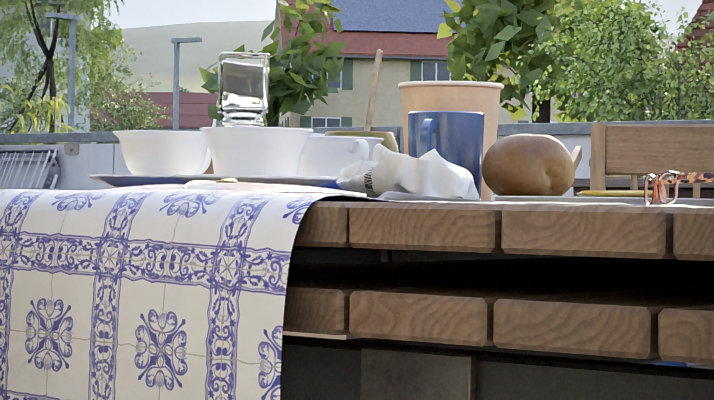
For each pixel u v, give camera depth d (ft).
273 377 3.215
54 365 3.616
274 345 3.216
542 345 2.944
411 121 6.213
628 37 54.178
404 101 6.528
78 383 3.569
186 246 3.401
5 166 25.772
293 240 3.229
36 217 3.710
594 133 11.527
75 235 3.615
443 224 3.078
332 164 5.945
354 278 3.761
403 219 3.134
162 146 5.700
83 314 3.567
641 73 56.084
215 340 3.314
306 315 3.277
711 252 2.747
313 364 3.570
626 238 2.844
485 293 3.191
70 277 3.601
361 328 3.193
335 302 3.232
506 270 4.311
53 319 3.623
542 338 2.944
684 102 57.485
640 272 4.310
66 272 3.610
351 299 3.208
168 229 3.451
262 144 5.261
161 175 5.597
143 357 3.447
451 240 3.066
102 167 24.446
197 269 3.366
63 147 24.967
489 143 6.487
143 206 3.534
